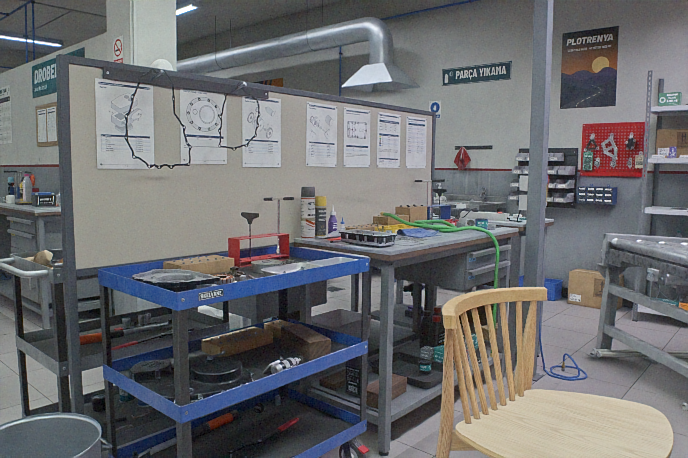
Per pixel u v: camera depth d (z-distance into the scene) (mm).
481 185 5640
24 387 2126
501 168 5479
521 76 5265
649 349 2942
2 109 5637
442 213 3304
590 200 4787
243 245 2278
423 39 5966
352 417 2190
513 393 1340
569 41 4930
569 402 1301
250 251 2159
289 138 2425
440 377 2578
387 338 2193
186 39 8768
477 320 1314
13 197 4341
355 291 3754
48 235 3839
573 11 4885
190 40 8838
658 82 4473
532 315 1392
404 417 2619
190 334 2188
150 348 2056
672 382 3042
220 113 2134
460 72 5696
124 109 1837
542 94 2931
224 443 2017
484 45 5495
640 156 4569
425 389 2539
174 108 1933
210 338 2101
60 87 1669
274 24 7531
